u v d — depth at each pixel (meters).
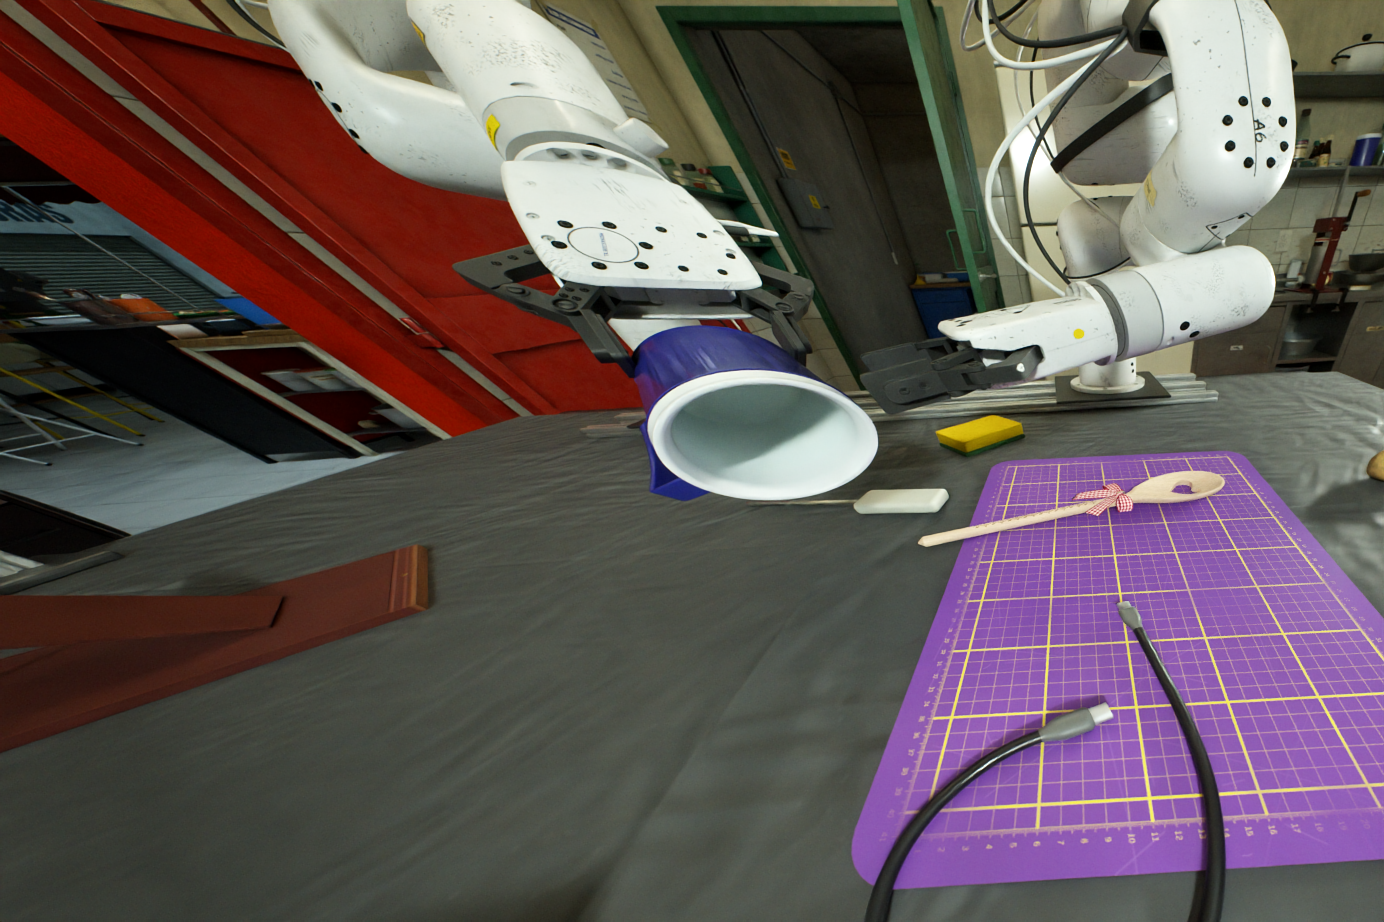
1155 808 0.190
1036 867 0.173
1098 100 0.425
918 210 4.220
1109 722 0.225
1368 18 1.689
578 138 0.249
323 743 0.232
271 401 2.280
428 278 0.864
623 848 0.185
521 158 0.241
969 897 0.167
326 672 0.275
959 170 1.485
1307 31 1.698
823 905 0.167
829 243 2.738
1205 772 0.196
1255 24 0.219
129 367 2.086
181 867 0.185
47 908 0.174
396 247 0.827
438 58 0.242
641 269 0.257
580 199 0.248
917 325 4.381
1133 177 0.483
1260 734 0.217
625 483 0.505
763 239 1.960
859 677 0.258
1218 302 0.301
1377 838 0.177
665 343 0.251
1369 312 2.103
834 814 0.194
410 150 0.268
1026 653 0.266
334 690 0.262
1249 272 0.299
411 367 0.887
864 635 0.287
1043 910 0.163
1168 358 1.994
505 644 0.290
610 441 0.632
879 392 0.245
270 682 0.269
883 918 0.158
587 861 0.182
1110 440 0.570
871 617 0.301
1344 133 1.949
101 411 3.760
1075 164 0.474
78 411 3.788
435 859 0.184
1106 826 0.184
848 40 2.860
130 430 3.045
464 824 0.196
